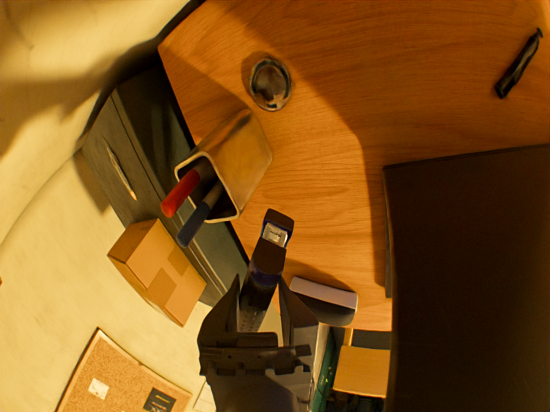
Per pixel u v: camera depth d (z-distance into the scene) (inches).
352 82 6.87
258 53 7.67
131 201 15.90
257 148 8.97
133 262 12.34
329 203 10.41
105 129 11.62
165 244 14.89
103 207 25.48
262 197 12.17
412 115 6.40
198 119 10.87
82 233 21.85
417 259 2.85
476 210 2.95
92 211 23.67
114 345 23.26
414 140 6.84
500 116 4.10
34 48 1.97
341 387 18.04
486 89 4.10
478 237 2.36
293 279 15.05
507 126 4.01
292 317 5.61
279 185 11.14
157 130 11.56
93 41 4.68
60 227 18.47
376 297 13.08
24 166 6.26
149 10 5.92
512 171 3.06
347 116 7.68
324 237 11.89
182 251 16.13
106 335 22.47
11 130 2.92
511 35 2.19
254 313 7.30
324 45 6.55
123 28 5.71
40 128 5.65
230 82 8.90
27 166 6.80
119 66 9.19
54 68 3.62
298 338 5.27
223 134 7.48
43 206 15.97
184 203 13.51
